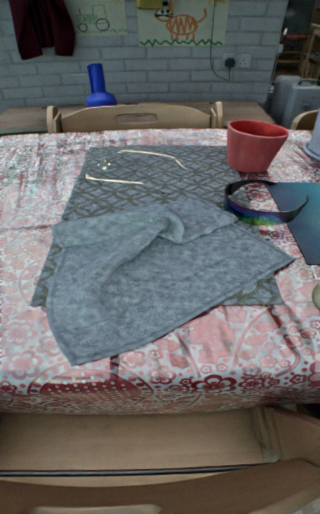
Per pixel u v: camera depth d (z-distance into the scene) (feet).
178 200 1.851
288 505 0.778
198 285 1.389
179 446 1.700
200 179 2.051
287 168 2.200
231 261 1.494
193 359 1.154
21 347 1.175
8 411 1.521
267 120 5.447
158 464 1.629
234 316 1.302
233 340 1.221
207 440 1.723
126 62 5.587
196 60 5.605
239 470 1.118
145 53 5.475
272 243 1.621
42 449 1.677
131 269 1.458
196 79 5.903
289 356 1.150
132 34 5.197
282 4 4.905
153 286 1.385
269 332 1.245
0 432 1.738
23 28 4.795
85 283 1.296
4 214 1.812
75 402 1.273
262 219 1.664
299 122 2.796
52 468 1.606
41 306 1.337
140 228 1.548
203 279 1.414
